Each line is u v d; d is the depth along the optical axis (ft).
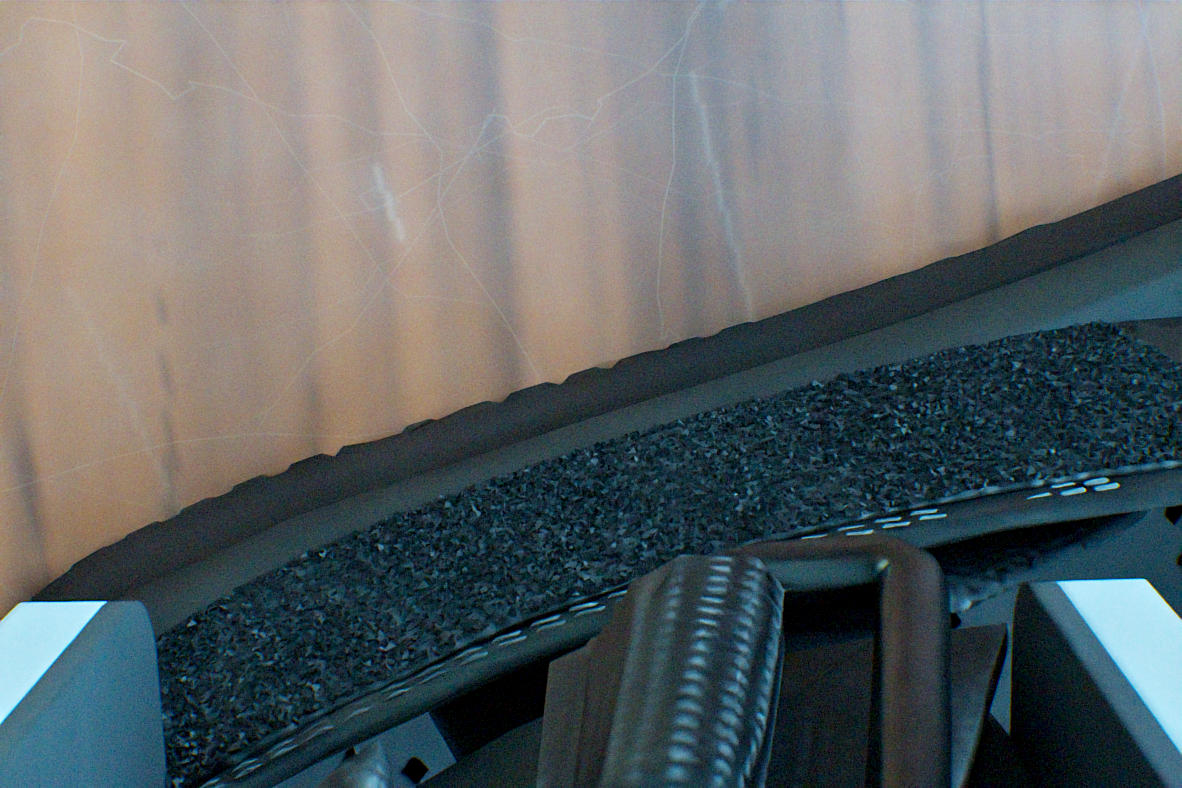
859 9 0.583
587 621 0.384
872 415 0.461
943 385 0.478
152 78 0.523
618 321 0.582
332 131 0.542
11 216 0.520
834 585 0.358
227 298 0.544
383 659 0.393
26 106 0.514
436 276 0.561
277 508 0.520
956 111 0.601
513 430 0.534
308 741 0.378
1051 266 0.564
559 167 0.565
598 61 0.561
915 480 0.417
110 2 0.515
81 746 0.328
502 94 0.555
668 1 0.563
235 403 0.551
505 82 0.554
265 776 0.376
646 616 0.336
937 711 0.310
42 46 0.512
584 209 0.570
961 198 0.608
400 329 0.561
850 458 0.433
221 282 0.542
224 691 0.410
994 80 0.602
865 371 0.497
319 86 0.538
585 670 0.349
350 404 0.562
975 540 0.429
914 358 0.501
